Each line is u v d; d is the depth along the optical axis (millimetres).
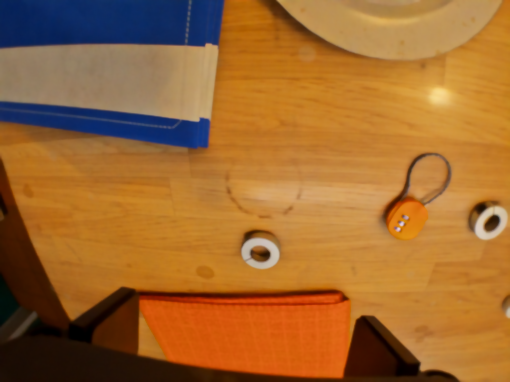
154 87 211
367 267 265
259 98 214
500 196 212
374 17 163
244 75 208
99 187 273
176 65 199
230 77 210
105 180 268
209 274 298
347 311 284
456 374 330
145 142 244
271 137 226
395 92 195
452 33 155
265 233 262
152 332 368
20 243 1730
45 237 323
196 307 306
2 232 1728
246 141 230
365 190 232
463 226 231
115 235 297
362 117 208
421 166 215
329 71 197
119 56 204
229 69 207
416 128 203
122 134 230
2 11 194
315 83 202
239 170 242
